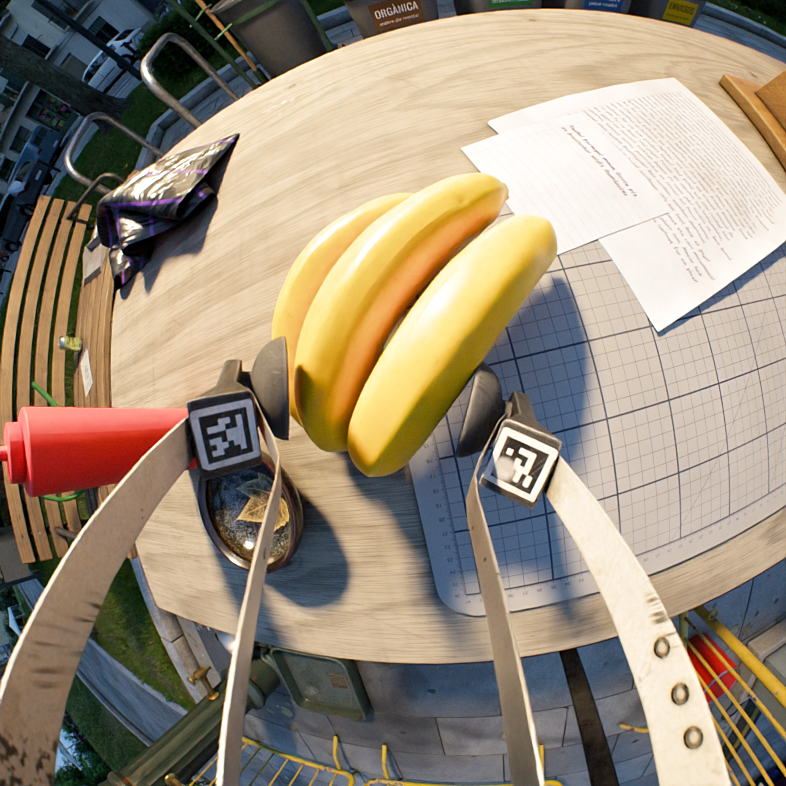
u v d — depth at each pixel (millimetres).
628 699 659
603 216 159
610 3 405
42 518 654
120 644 1345
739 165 115
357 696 893
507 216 178
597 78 156
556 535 164
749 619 522
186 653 1226
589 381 163
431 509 185
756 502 118
